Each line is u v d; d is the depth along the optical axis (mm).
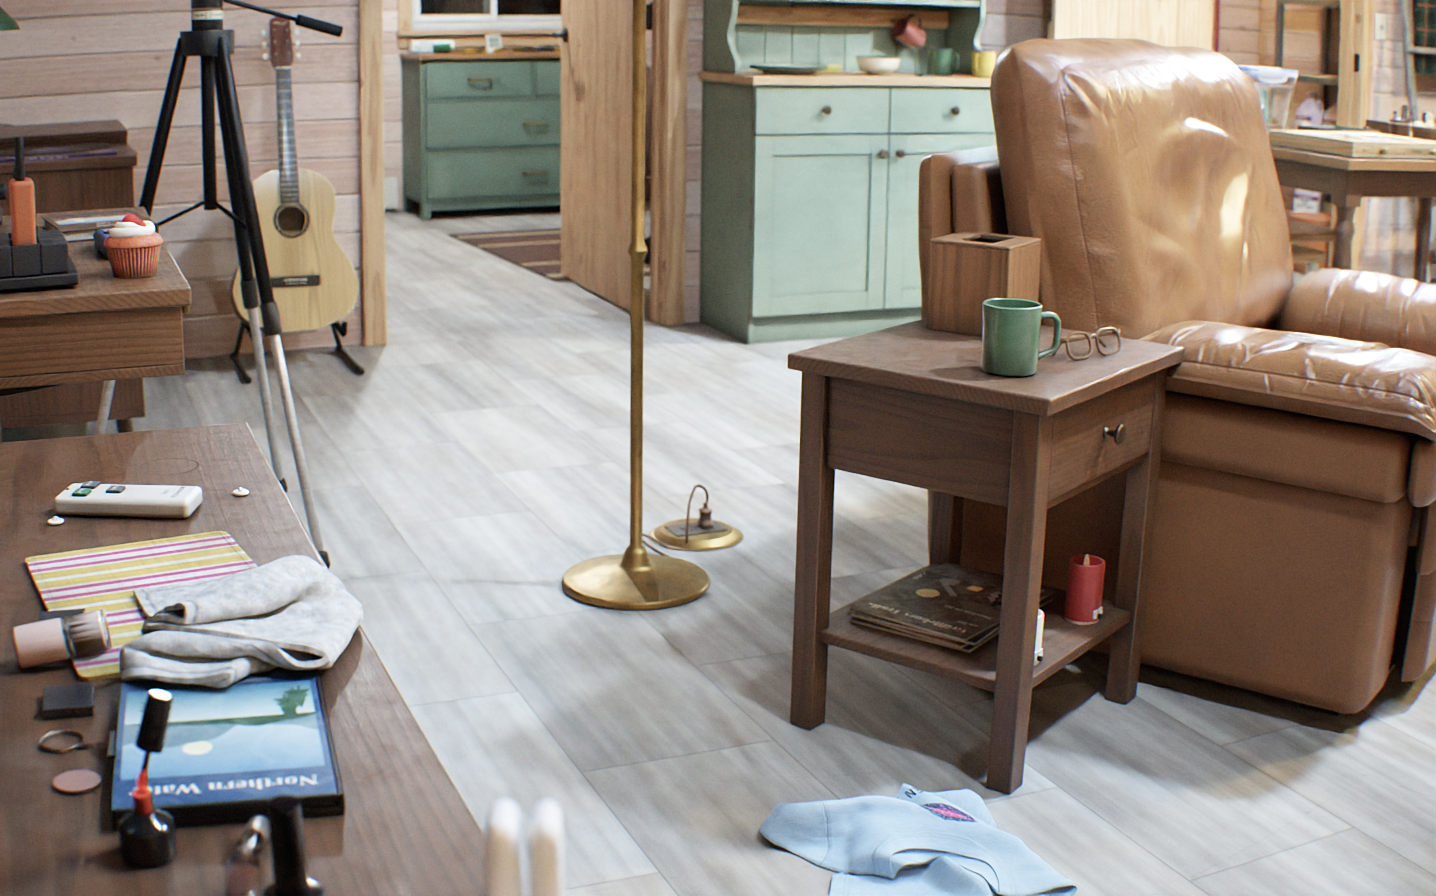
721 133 5305
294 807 731
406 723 1023
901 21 5601
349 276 4806
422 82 8106
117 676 1075
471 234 7740
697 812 2160
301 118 4944
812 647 2387
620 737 2391
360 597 2950
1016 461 2111
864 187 5259
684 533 3287
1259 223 2981
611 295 5917
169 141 4802
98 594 1222
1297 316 2961
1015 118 2538
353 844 865
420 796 924
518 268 6748
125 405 3611
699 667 2657
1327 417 2258
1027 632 2152
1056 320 2194
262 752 943
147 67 4727
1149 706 2486
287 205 4743
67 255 1860
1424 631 2398
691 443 4045
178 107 4790
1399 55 6617
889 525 3408
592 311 5796
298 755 941
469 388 4605
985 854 1987
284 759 935
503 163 8355
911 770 2284
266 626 1118
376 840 870
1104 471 2273
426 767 962
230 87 3030
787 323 5287
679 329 5484
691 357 5044
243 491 1504
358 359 4974
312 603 1165
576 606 2928
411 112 8345
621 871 2001
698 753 2340
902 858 1974
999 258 2402
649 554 3160
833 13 5435
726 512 3491
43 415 3541
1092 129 2502
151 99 4753
